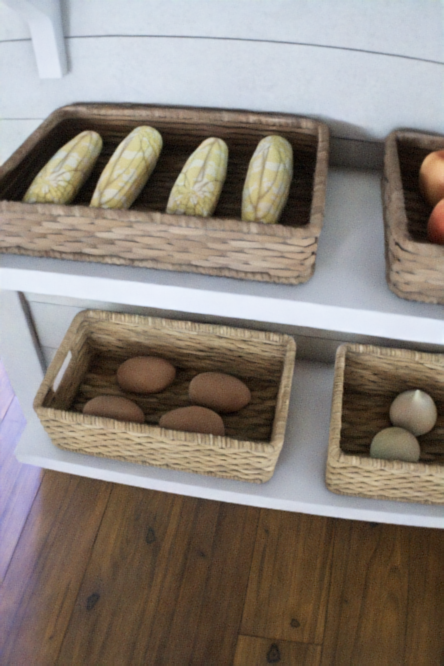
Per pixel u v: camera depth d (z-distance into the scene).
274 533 1.284
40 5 0.592
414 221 0.633
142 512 1.322
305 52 0.641
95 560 1.234
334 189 0.695
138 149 0.644
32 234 0.577
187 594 1.181
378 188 0.699
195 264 0.569
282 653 1.084
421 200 0.664
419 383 0.907
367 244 0.616
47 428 0.833
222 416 0.914
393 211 0.548
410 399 0.851
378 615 1.134
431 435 0.882
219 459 0.803
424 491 0.776
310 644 1.096
